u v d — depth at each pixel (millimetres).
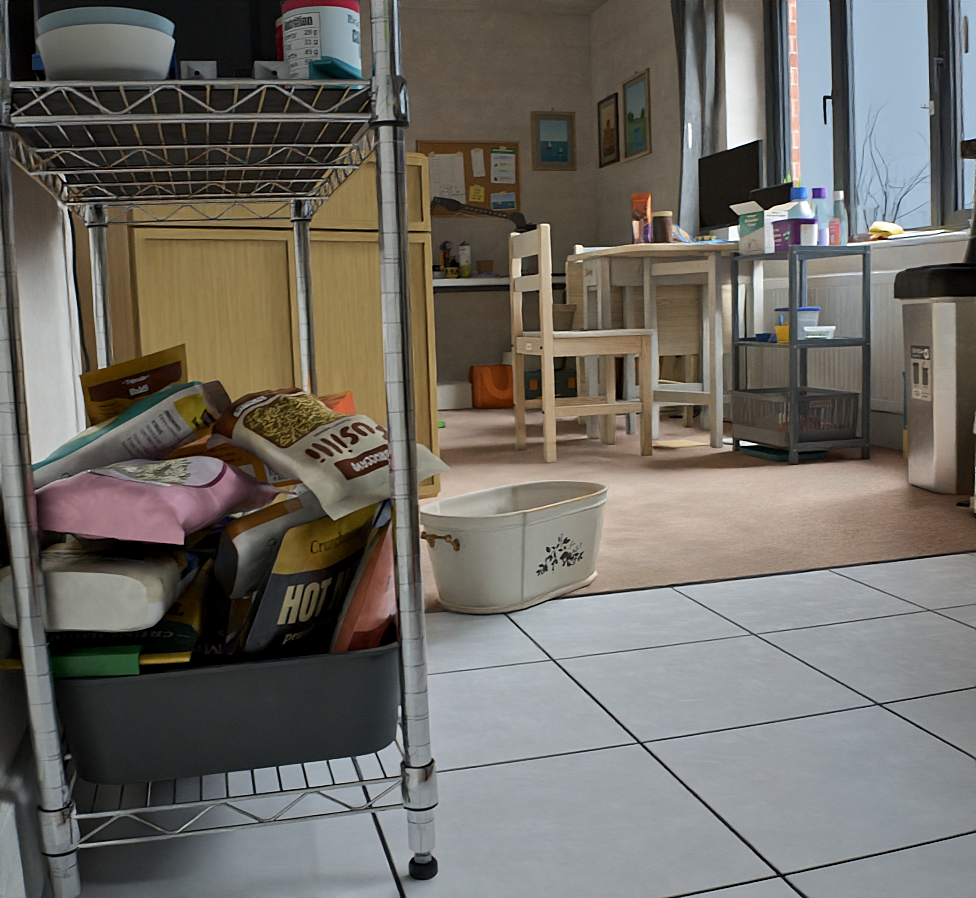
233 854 1028
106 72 872
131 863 1009
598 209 6492
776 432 3502
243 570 957
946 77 3663
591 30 6372
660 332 4458
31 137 1037
